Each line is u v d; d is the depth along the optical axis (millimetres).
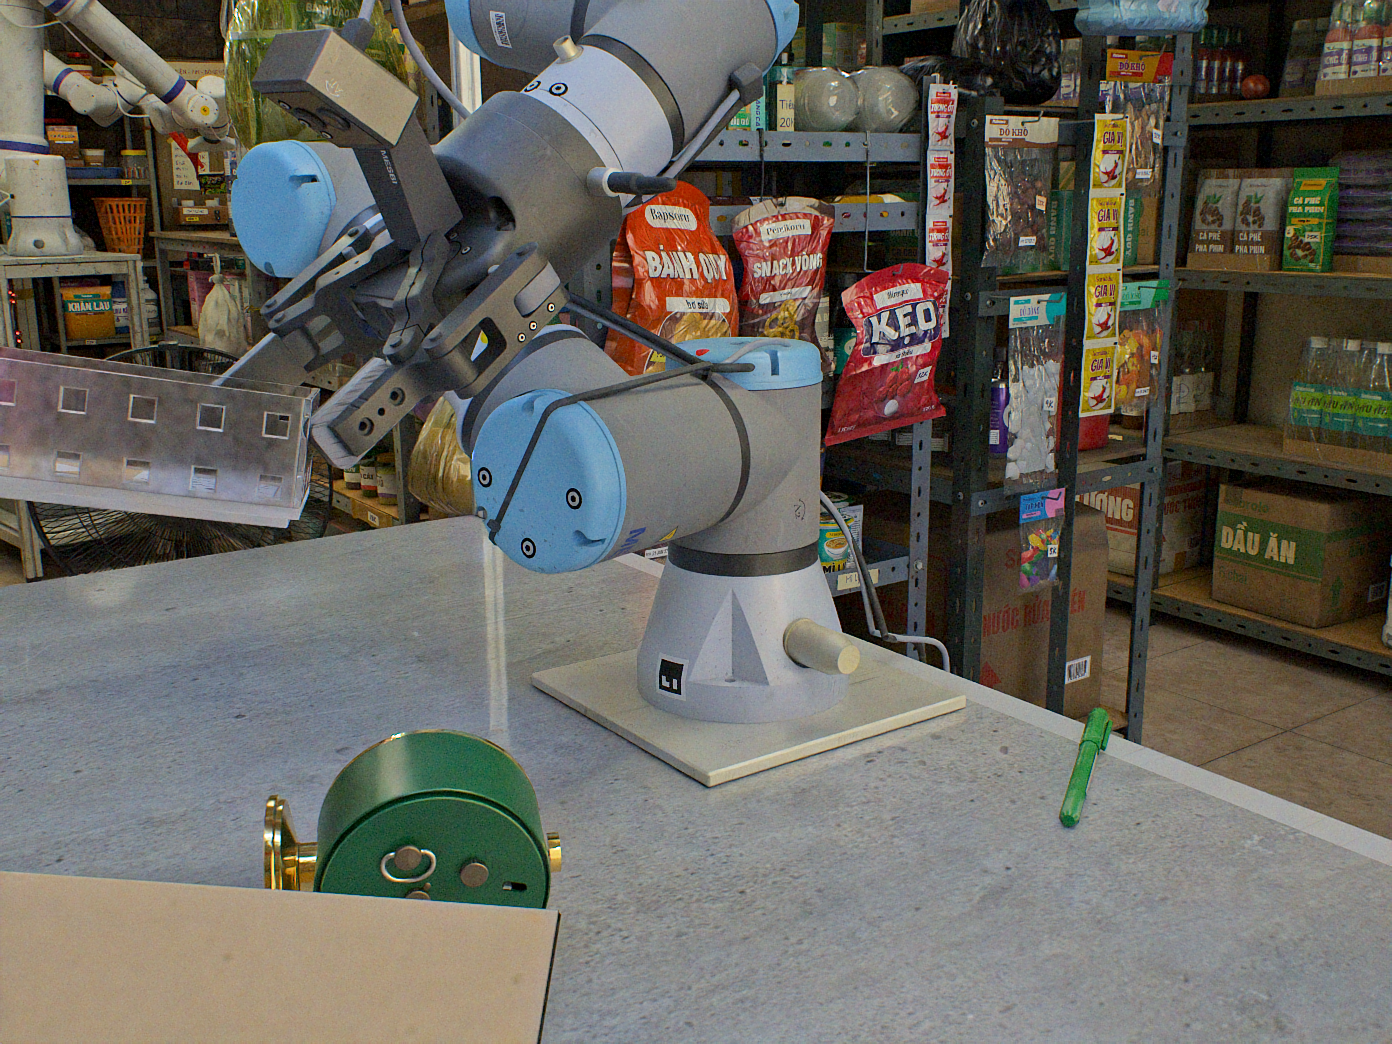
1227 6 3543
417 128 514
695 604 777
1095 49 2141
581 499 643
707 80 580
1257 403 3637
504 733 781
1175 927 572
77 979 272
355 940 269
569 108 549
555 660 901
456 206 534
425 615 999
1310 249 3105
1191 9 2038
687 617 779
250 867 629
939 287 2072
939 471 2278
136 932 276
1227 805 684
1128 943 560
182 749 763
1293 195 3123
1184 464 3653
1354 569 3253
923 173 2090
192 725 798
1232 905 589
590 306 767
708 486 704
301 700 835
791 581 777
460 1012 259
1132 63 2126
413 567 1127
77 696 846
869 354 1994
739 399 734
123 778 727
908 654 2266
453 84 1216
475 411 692
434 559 1151
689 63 573
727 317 1776
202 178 4741
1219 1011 515
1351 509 3203
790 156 1941
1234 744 2824
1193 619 3453
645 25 570
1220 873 617
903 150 2062
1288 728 2905
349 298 586
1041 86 2452
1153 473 2473
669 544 801
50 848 651
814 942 562
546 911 268
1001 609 2408
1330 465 3105
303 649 927
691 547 777
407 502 3317
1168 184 2354
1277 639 3271
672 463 679
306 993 265
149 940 274
